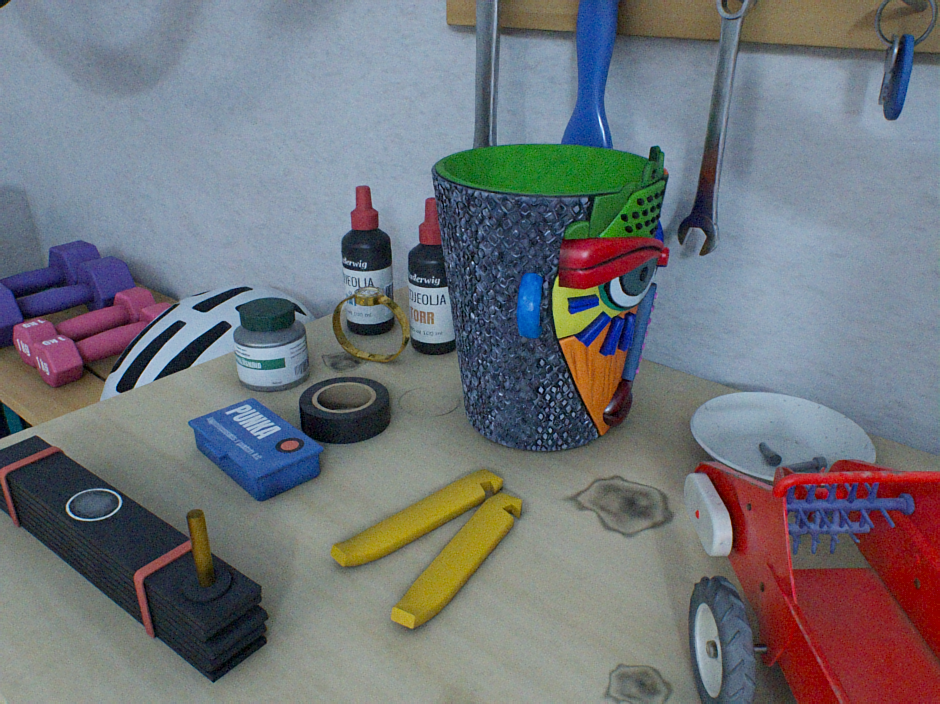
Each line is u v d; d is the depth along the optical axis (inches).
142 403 23.29
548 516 18.51
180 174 43.24
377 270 26.59
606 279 17.73
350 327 27.68
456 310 20.29
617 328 19.15
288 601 16.03
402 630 15.33
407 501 19.03
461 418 22.52
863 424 22.82
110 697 13.92
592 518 18.45
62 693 14.00
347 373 25.01
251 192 39.33
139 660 14.66
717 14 21.07
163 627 14.78
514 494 19.28
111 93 45.36
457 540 17.32
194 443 21.34
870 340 21.93
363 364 25.58
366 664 14.58
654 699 13.89
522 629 15.36
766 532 13.06
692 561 17.11
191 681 14.23
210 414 21.05
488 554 17.21
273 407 23.08
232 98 37.85
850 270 21.68
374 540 17.30
